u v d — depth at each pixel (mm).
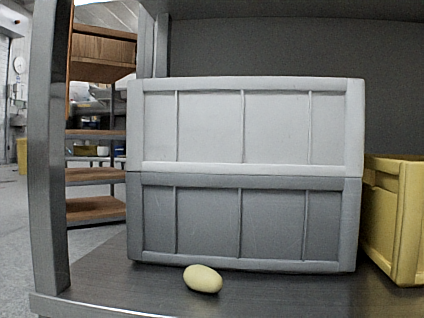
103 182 1415
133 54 1472
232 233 494
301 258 478
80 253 1058
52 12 370
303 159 473
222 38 981
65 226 415
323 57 936
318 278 466
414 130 900
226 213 494
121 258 545
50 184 382
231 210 492
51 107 379
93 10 6020
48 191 379
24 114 5332
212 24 984
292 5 838
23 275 833
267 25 958
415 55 889
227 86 478
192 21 994
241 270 498
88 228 1381
